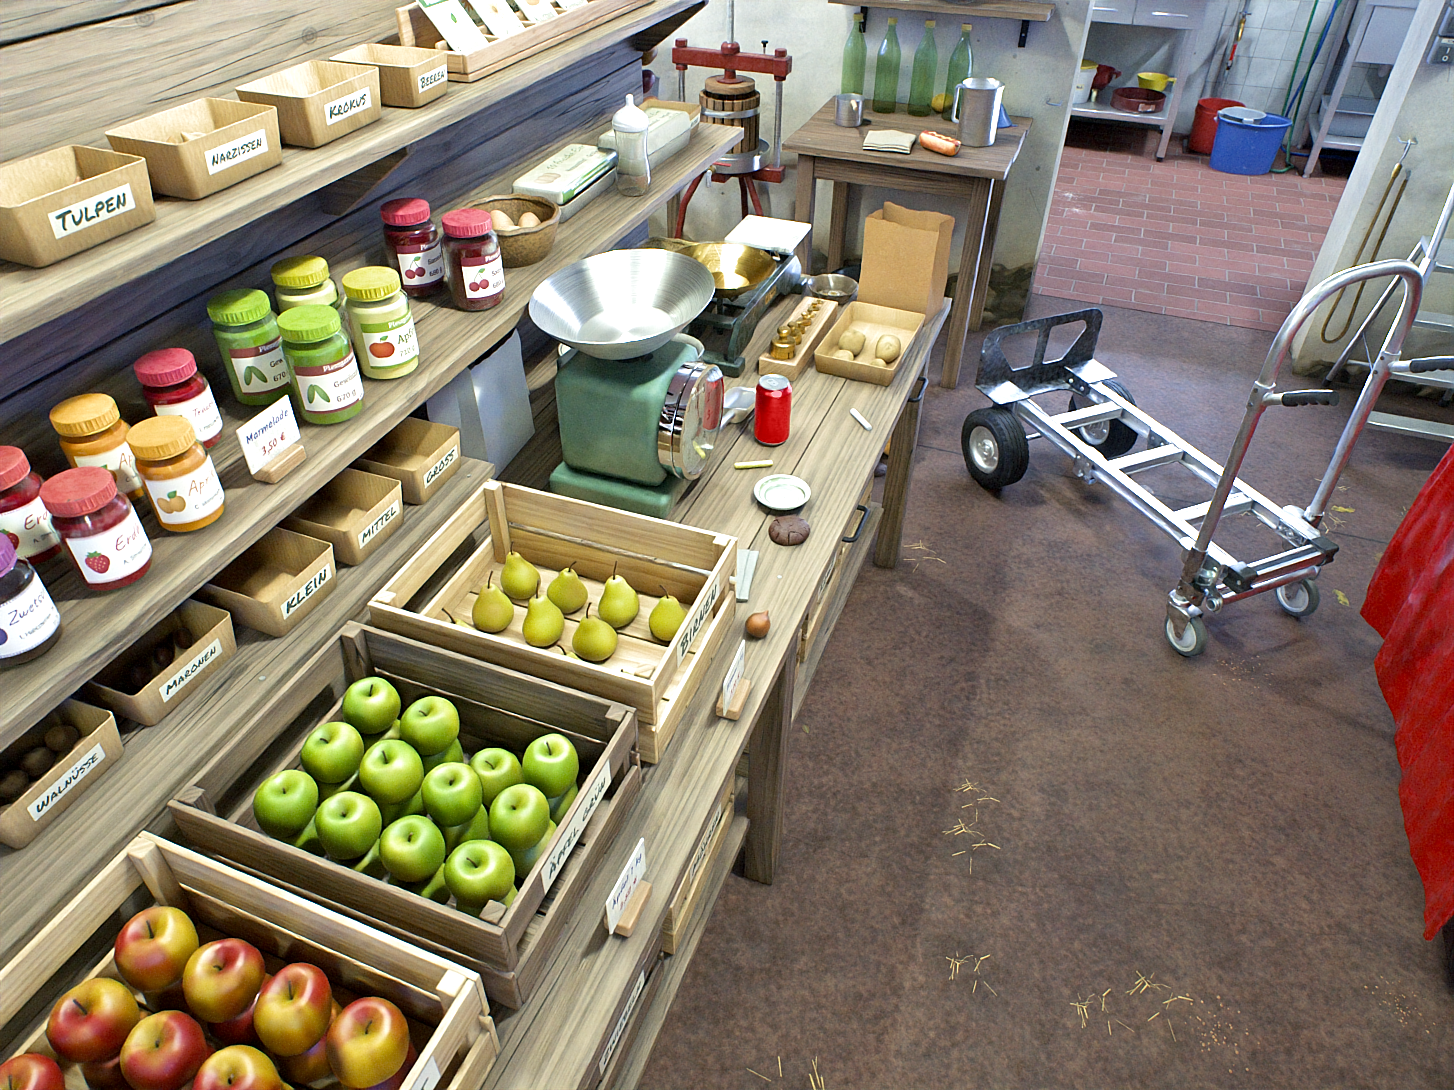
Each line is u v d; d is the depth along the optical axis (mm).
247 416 1289
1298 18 5487
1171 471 3196
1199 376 3683
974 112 3170
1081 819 2154
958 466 3207
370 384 1357
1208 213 4975
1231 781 2237
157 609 1015
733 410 1884
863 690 2442
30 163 982
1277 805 2187
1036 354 3080
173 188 1061
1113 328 3982
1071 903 1997
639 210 1872
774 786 1822
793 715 2116
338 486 1462
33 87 1023
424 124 1306
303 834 1104
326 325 1202
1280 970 1891
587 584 1523
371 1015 885
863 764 2265
